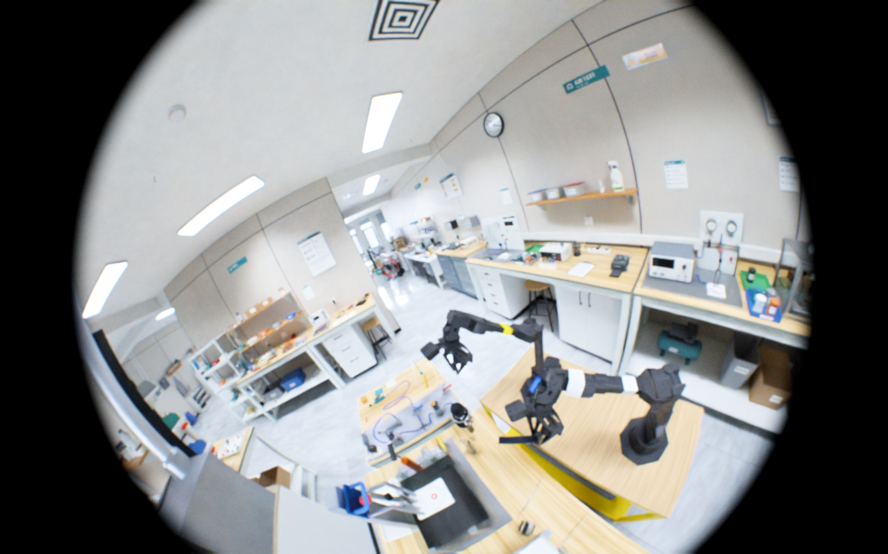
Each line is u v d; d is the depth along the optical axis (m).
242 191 1.335
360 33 0.529
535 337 0.626
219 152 0.705
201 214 1.046
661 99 0.473
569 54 0.752
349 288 2.927
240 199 1.470
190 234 1.103
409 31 0.621
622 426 0.454
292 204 2.320
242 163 1.015
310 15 0.278
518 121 1.566
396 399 1.043
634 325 0.915
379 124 1.721
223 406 2.545
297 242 2.444
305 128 1.181
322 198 2.516
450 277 3.877
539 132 1.465
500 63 1.166
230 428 1.827
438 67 1.096
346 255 2.831
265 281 2.290
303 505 0.475
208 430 1.720
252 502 0.262
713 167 0.394
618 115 0.808
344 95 1.042
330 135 1.513
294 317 2.368
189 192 0.723
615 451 0.390
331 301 2.793
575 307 1.454
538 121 1.399
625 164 0.984
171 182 0.482
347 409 2.007
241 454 0.627
